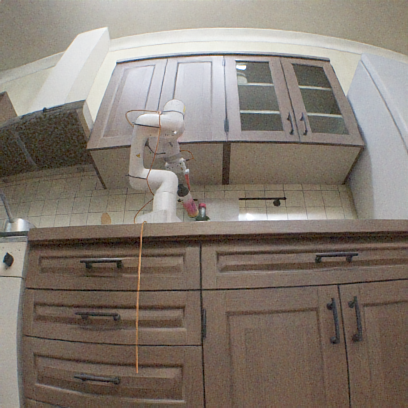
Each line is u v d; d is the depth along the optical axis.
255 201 1.705
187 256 0.928
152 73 1.645
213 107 1.519
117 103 1.526
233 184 1.745
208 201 1.630
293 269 0.935
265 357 0.823
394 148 1.232
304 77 1.882
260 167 1.619
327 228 0.950
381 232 0.961
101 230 0.913
